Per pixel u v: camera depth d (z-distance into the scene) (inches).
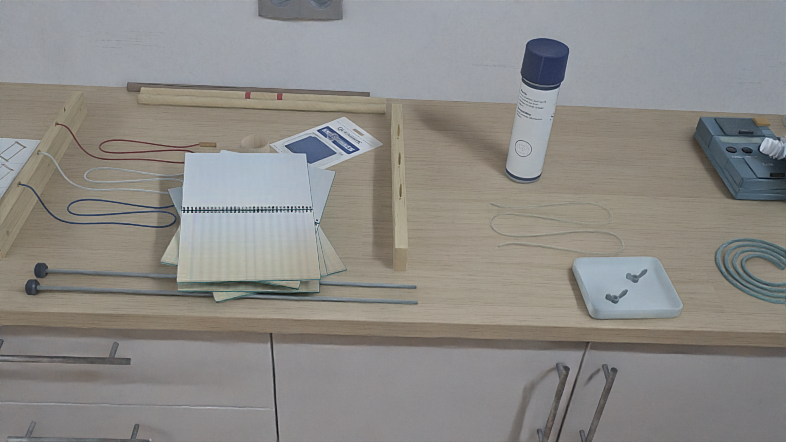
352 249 44.70
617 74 57.70
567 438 48.47
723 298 43.16
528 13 54.55
